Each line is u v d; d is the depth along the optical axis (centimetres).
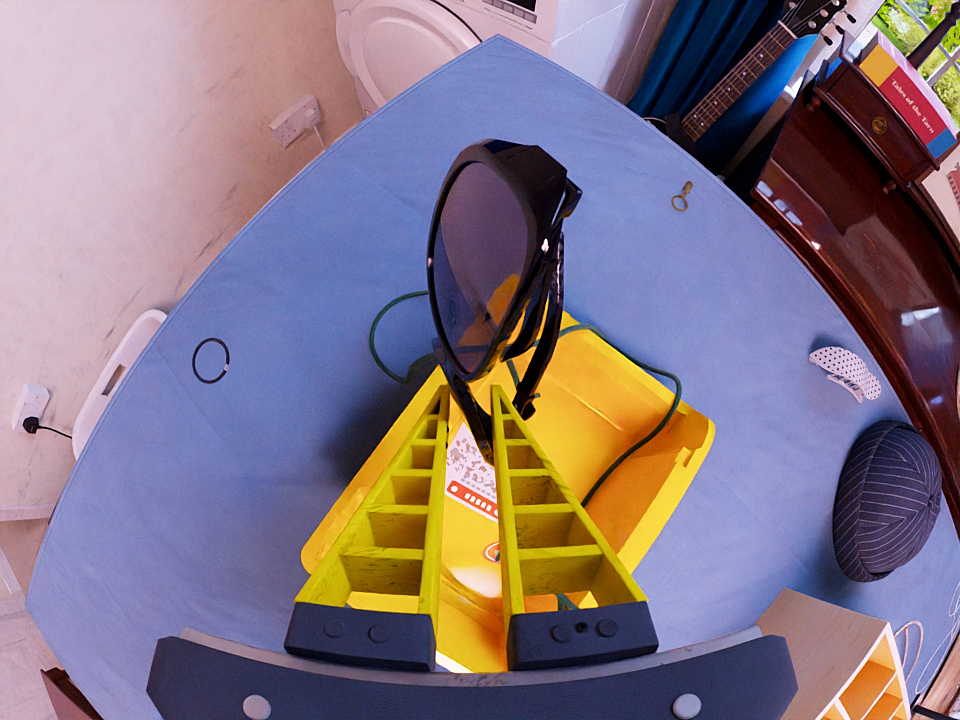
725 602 32.6
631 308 38.0
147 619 30.1
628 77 94.7
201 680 5.3
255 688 5.5
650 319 37.8
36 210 45.7
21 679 45.5
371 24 69.0
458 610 30.5
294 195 39.5
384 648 7.0
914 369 38.5
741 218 40.6
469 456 34.5
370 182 39.8
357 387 35.9
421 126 41.4
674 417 31.4
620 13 59.4
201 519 33.0
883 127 35.6
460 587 32.3
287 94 89.3
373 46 74.9
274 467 34.3
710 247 39.6
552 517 11.0
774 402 36.6
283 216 39.0
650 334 37.5
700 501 34.7
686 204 40.2
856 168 45.1
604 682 6.1
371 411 35.6
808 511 34.4
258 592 31.9
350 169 40.1
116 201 66.0
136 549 31.8
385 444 25.3
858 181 44.4
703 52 70.3
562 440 34.9
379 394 35.9
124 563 31.3
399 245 38.5
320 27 78.8
